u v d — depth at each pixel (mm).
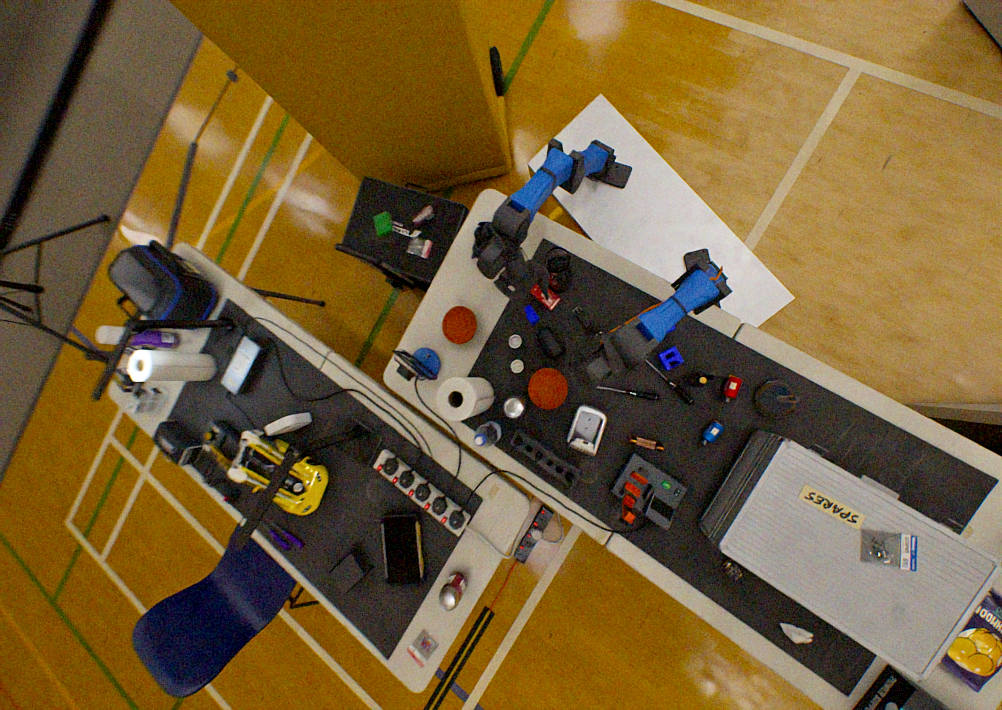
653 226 1157
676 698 1643
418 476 1184
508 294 933
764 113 1671
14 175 2954
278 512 1325
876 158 1560
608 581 1735
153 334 1390
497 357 1156
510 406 1026
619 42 1845
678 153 1752
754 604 957
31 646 2652
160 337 1411
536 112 1932
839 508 801
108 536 2523
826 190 1598
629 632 1703
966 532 865
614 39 1852
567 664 1762
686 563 1000
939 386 1472
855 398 930
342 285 2168
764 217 1650
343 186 2199
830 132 1605
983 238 1461
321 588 1268
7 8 3085
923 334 1492
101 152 2720
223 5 1020
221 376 1418
